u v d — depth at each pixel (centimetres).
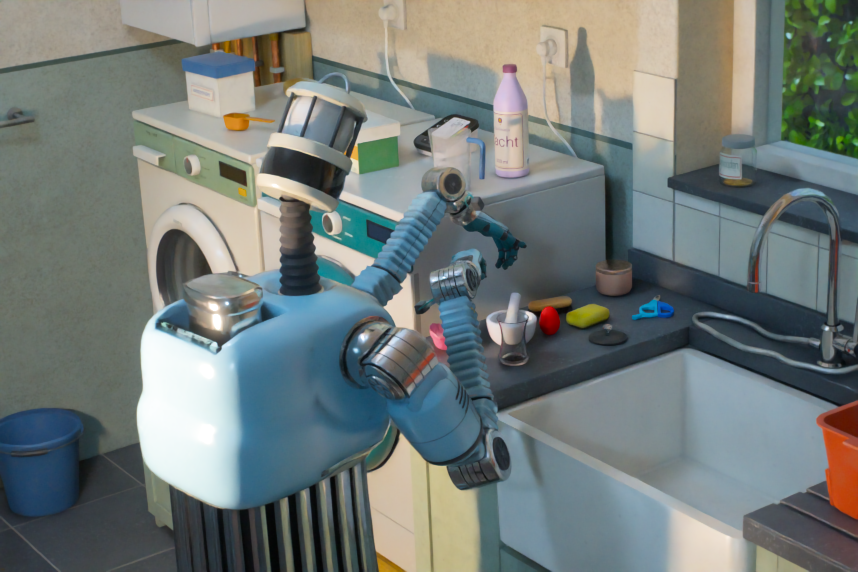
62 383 496.4
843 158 343.3
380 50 431.8
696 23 344.1
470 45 399.7
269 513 273.2
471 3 395.5
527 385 316.7
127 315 503.4
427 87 418.4
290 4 452.9
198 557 277.2
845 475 257.6
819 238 321.5
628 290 356.7
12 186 471.6
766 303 335.7
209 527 272.3
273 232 380.9
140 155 422.4
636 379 331.0
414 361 264.9
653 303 349.2
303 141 269.0
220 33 442.7
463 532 336.0
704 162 355.7
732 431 330.5
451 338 293.7
